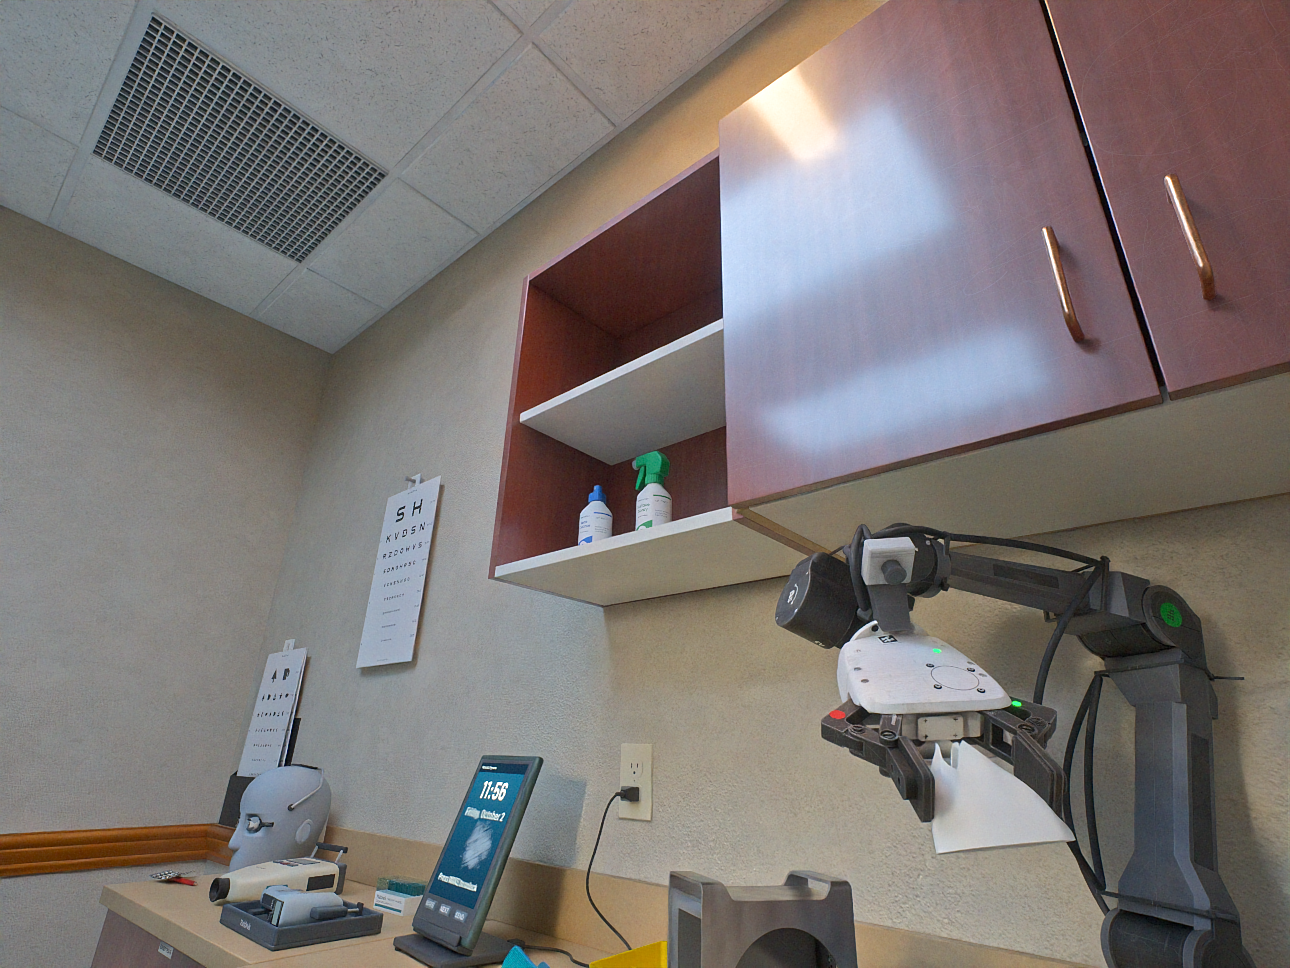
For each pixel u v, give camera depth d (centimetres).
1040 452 59.9
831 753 89.9
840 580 58.2
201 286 243.2
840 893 56.7
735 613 107.1
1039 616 78.6
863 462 65.5
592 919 105.0
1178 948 52.8
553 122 175.9
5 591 190.5
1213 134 53.9
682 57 158.8
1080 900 68.6
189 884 142.7
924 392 63.5
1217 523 70.5
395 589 179.3
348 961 94.0
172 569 221.6
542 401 126.0
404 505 191.0
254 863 148.1
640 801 107.3
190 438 234.9
